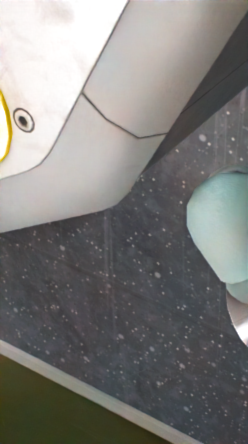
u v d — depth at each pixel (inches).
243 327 6.88
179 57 9.74
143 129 10.61
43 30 10.44
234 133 23.07
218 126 23.25
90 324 30.70
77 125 10.96
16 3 10.46
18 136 11.63
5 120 11.50
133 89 10.21
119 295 29.03
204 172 24.32
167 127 10.85
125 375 31.05
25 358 33.67
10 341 34.11
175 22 9.43
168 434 30.82
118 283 28.75
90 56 10.23
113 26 9.83
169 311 28.03
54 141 11.31
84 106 10.73
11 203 12.48
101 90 10.44
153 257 27.19
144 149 11.05
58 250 29.64
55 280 30.56
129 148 10.88
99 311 30.05
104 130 10.77
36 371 33.21
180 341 28.47
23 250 30.73
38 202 12.17
